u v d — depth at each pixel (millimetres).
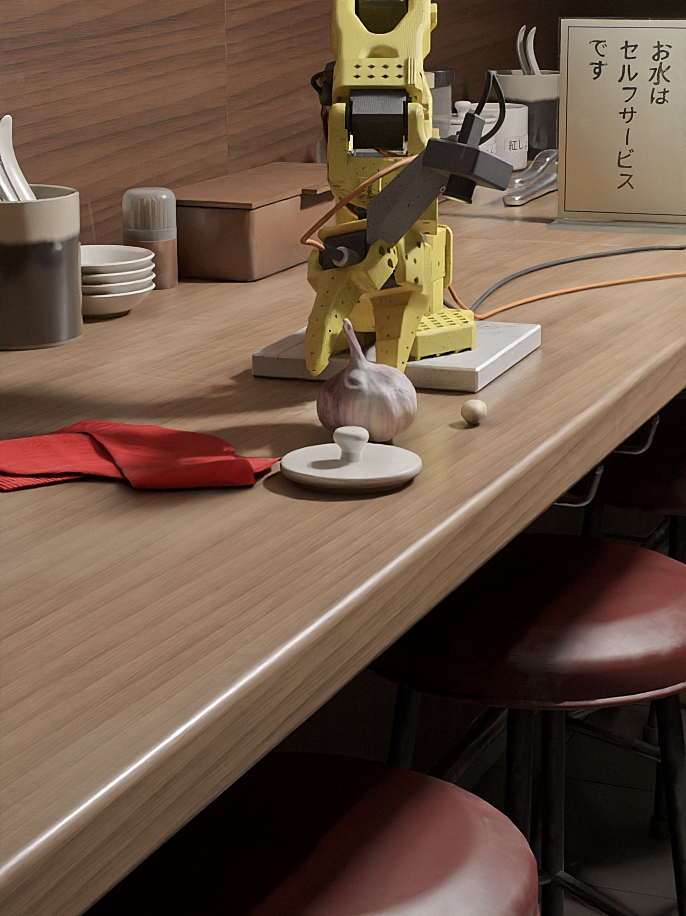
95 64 1703
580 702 1667
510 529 1095
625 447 1541
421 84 1212
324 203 1768
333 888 1233
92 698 781
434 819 1326
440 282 1354
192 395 1270
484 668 1670
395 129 1193
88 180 1710
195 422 1202
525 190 2095
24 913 655
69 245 1408
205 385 1296
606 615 1708
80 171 1696
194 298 1588
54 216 1392
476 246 1825
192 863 1266
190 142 1874
